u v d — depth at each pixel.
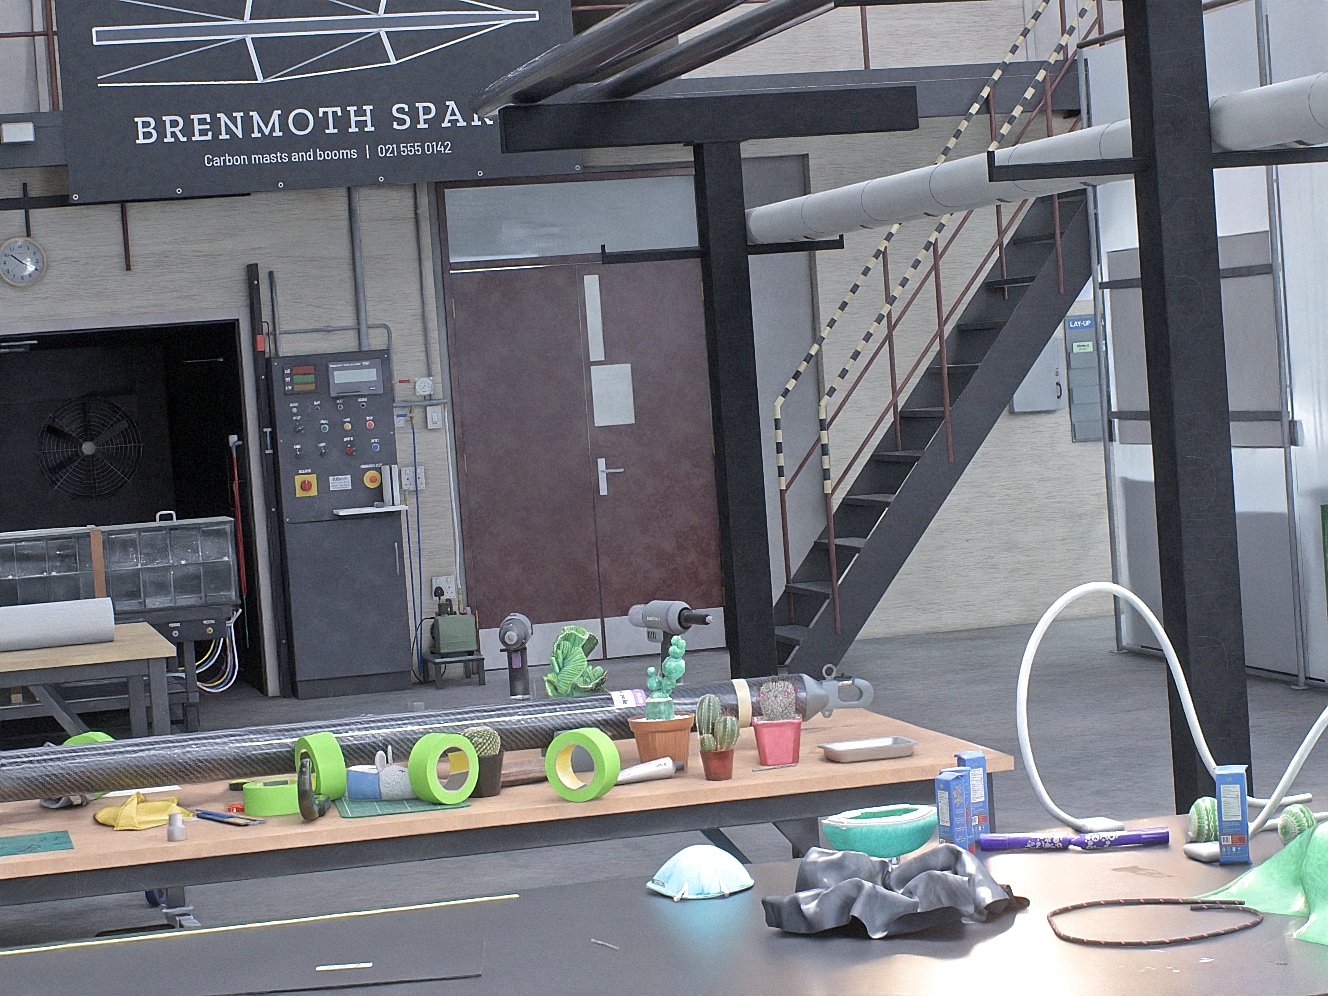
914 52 17.287
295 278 16.498
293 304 16.499
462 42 15.657
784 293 17.267
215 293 16.399
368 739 5.512
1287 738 12.022
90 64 15.221
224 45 15.374
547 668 16.949
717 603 17.244
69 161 15.208
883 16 17.239
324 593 16.192
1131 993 2.932
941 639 16.965
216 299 16.401
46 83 16.152
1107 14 17.575
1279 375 13.529
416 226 16.645
